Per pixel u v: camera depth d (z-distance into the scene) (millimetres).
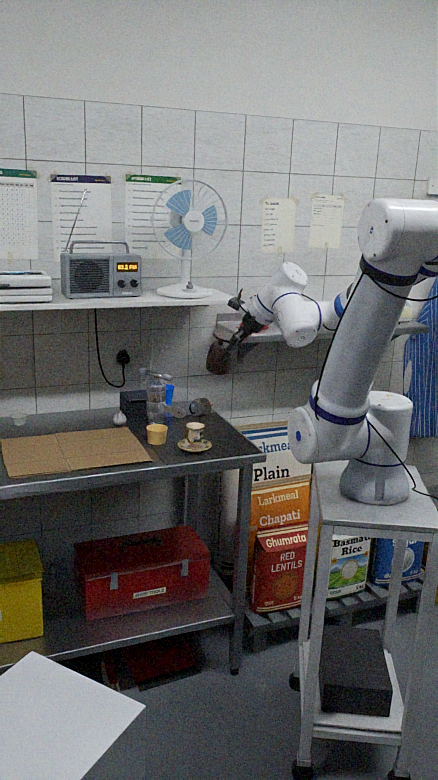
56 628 2252
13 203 2229
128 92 2267
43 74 2152
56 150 2233
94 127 2257
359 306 1520
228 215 2529
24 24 2091
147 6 2211
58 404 2491
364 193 2724
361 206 2736
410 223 1375
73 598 2418
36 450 2108
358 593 2722
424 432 3113
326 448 1741
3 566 2198
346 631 2221
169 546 2431
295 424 1806
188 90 2340
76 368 2477
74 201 2301
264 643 2574
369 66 2572
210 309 2614
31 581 2131
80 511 2654
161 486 2762
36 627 2189
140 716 1512
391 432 1801
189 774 2031
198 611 2374
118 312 2476
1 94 2123
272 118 2484
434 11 2608
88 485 2008
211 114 2394
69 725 1462
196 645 2602
